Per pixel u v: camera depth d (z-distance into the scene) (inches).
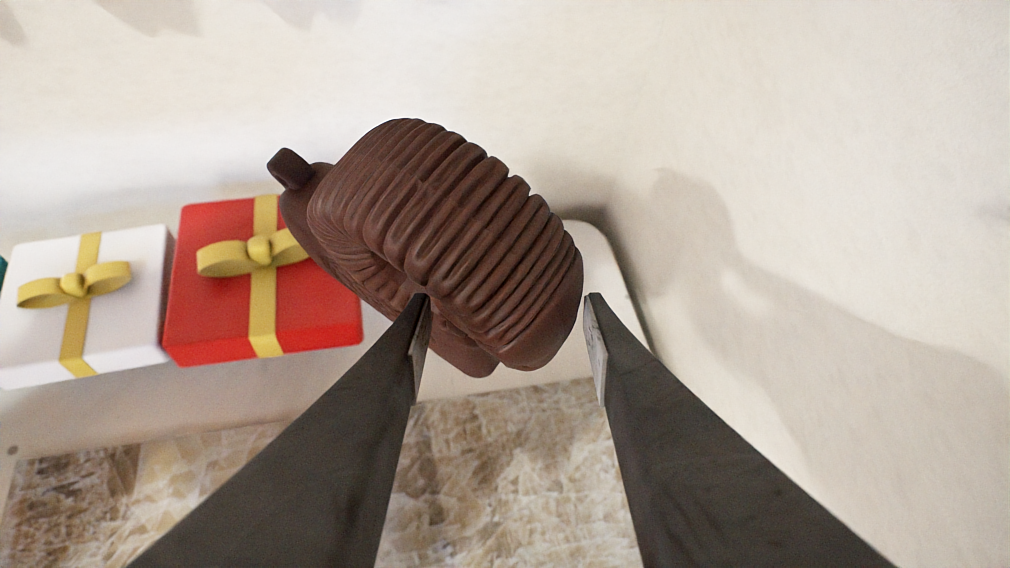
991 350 9.88
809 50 13.16
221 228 19.53
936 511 11.33
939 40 10.13
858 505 13.35
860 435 13.03
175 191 21.86
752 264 16.22
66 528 17.80
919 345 11.26
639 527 4.29
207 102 19.10
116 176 20.86
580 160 24.08
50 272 19.03
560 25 18.98
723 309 17.96
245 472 4.13
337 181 6.07
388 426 4.79
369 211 5.75
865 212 12.15
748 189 15.99
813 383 14.35
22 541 17.57
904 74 10.88
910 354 11.48
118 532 17.78
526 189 5.86
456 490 18.76
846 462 13.56
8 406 20.01
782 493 3.81
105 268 18.31
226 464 19.00
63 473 18.70
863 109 11.89
